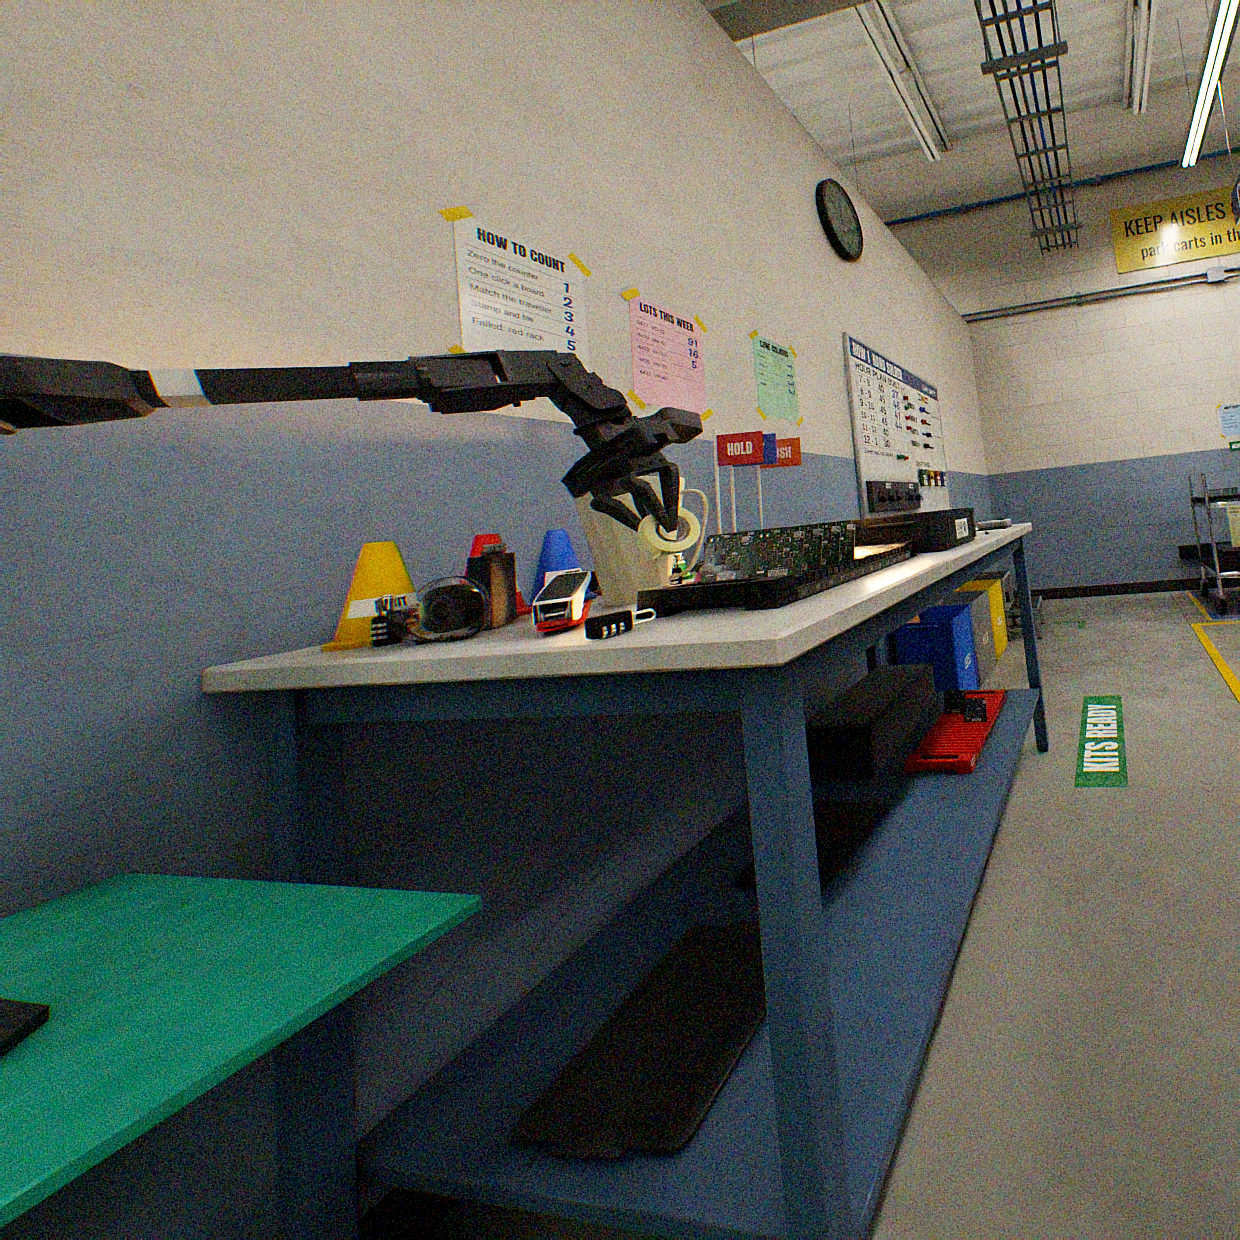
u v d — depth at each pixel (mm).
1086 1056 813
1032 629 1816
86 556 518
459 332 852
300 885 431
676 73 1431
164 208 590
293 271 680
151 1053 289
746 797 1328
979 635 2569
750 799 463
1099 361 4437
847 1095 595
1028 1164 689
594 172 1138
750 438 1201
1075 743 1833
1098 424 4415
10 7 517
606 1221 517
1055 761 1724
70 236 532
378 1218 641
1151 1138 703
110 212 556
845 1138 554
